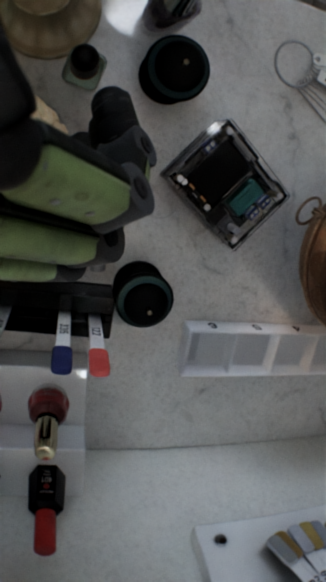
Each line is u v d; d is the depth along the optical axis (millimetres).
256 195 309
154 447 424
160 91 251
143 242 331
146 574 277
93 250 101
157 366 382
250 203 310
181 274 350
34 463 318
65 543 294
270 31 283
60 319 294
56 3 203
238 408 427
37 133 59
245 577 265
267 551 291
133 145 97
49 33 234
